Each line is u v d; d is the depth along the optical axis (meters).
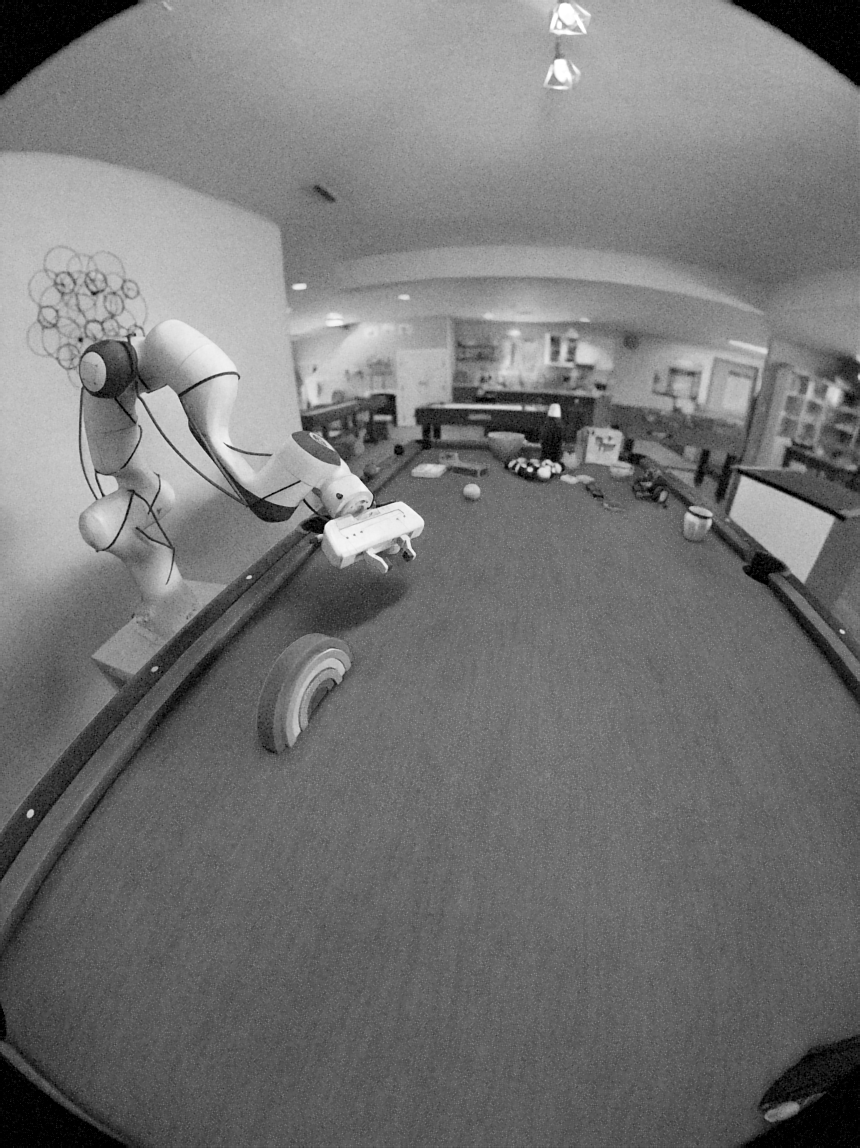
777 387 3.826
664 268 2.119
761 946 0.172
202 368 0.454
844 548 1.160
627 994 0.177
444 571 0.803
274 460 0.552
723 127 0.485
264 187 1.174
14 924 0.139
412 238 2.186
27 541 0.809
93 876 0.237
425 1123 0.091
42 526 0.860
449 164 1.156
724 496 3.323
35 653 0.847
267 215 1.497
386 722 0.467
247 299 1.637
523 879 0.289
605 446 1.609
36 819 0.243
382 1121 0.091
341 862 0.307
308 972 0.209
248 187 1.135
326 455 0.574
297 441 0.542
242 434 1.880
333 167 1.111
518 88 0.586
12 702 0.740
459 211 1.714
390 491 1.296
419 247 2.396
